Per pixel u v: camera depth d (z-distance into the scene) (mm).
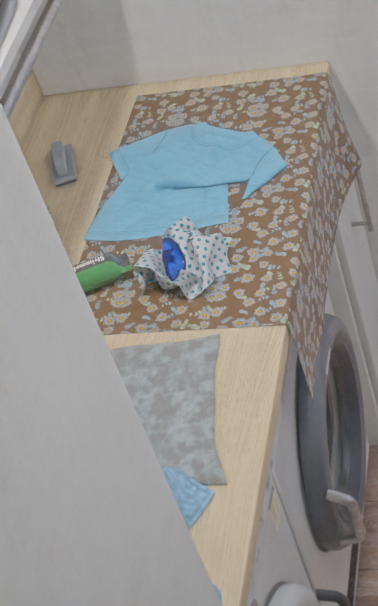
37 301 792
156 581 950
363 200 2615
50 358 803
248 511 1760
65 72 2717
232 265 2164
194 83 2637
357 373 2585
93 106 2676
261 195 2288
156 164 2444
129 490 913
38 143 2625
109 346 2096
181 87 2639
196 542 1744
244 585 1677
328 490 2234
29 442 763
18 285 768
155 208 2341
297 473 2220
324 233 2355
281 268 2121
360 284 2709
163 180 2357
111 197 2405
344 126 2552
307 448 2222
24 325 771
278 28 2540
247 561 1700
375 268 2927
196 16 2558
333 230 2419
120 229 2320
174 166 2426
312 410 2234
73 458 823
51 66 2714
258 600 1916
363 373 2781
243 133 2448
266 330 2023
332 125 2485
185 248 2169
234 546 1721
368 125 2658
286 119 2447
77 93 2734
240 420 1893
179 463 1855
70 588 801
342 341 2477
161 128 2541
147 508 945
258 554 1923
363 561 2710
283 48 2570
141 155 2484
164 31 2597
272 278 2110
